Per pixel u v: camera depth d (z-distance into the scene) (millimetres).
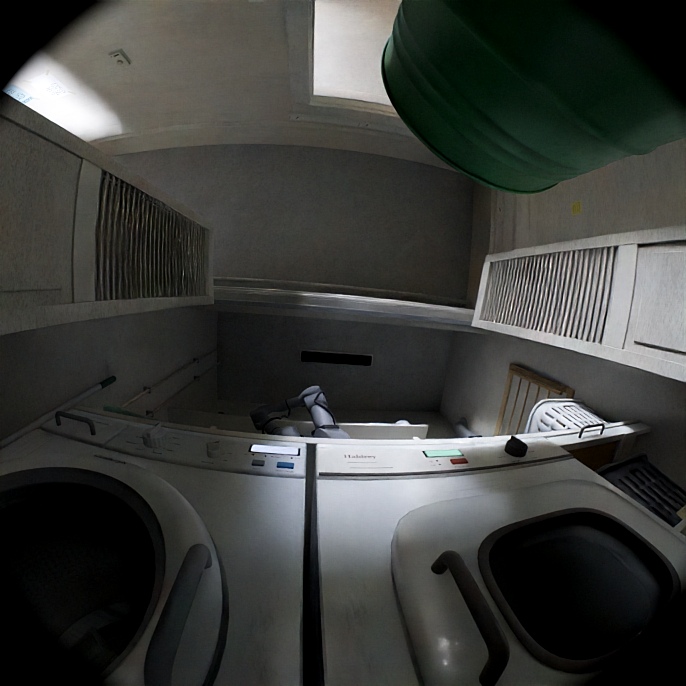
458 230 2354
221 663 132
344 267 2325
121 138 1627
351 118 1622
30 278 378
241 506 350
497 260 1576
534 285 1234
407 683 129
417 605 192
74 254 509
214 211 2133
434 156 2052
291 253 2264
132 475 301
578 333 936
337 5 1773
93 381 821
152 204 859
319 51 1907
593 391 993
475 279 2317
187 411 1460
